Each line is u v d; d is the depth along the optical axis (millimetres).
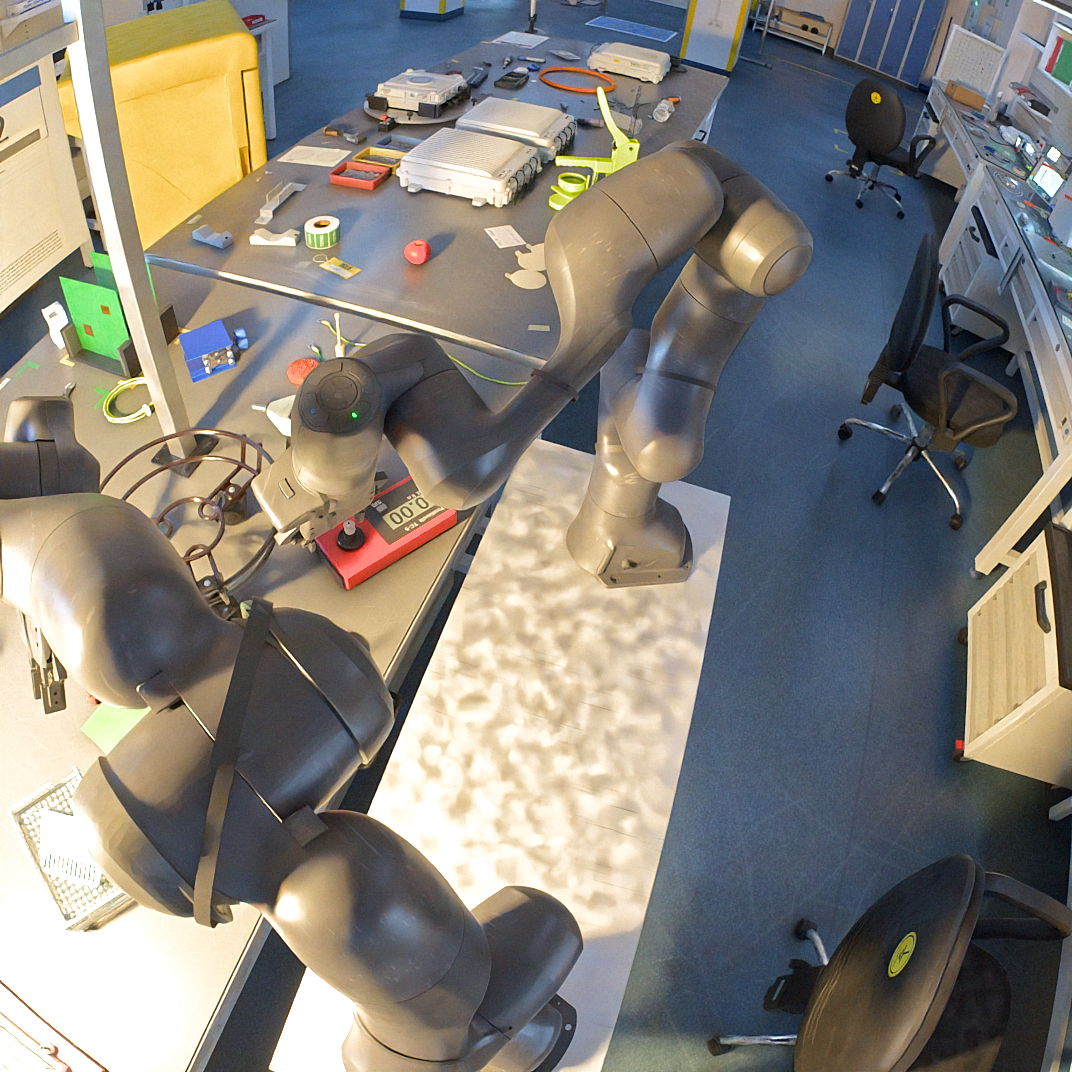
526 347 1524
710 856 1733
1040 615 1631
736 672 2077
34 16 2296
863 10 6802
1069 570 1678
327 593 1114
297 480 705
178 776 332
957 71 4504
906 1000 735
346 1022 759
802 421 2788
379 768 1788
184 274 1594
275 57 4446
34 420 584
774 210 670
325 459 623
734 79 5827
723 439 2661
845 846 1768
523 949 526
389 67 4989
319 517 736
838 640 2180
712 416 2731
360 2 6704
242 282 1616
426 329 1548
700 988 1513
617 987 830
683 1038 1429
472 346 1542
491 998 498
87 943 723
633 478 1069
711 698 2017
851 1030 841
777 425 2751
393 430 669
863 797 1861
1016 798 1874
